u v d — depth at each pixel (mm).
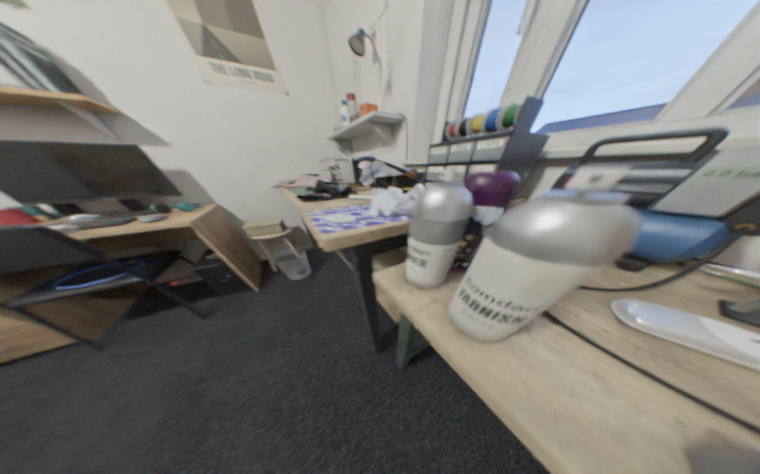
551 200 87
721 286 236
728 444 104
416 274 227
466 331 169
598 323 184
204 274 986
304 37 940
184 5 728
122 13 678
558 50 423
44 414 598
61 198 764
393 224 269
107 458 503
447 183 156
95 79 729
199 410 601
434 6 526
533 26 439
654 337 168
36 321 668
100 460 500
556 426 112
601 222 73
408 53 611
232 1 775
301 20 901
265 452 509
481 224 212
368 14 684
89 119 735
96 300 933
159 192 902
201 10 752
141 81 783
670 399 124
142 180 852
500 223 107
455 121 423
